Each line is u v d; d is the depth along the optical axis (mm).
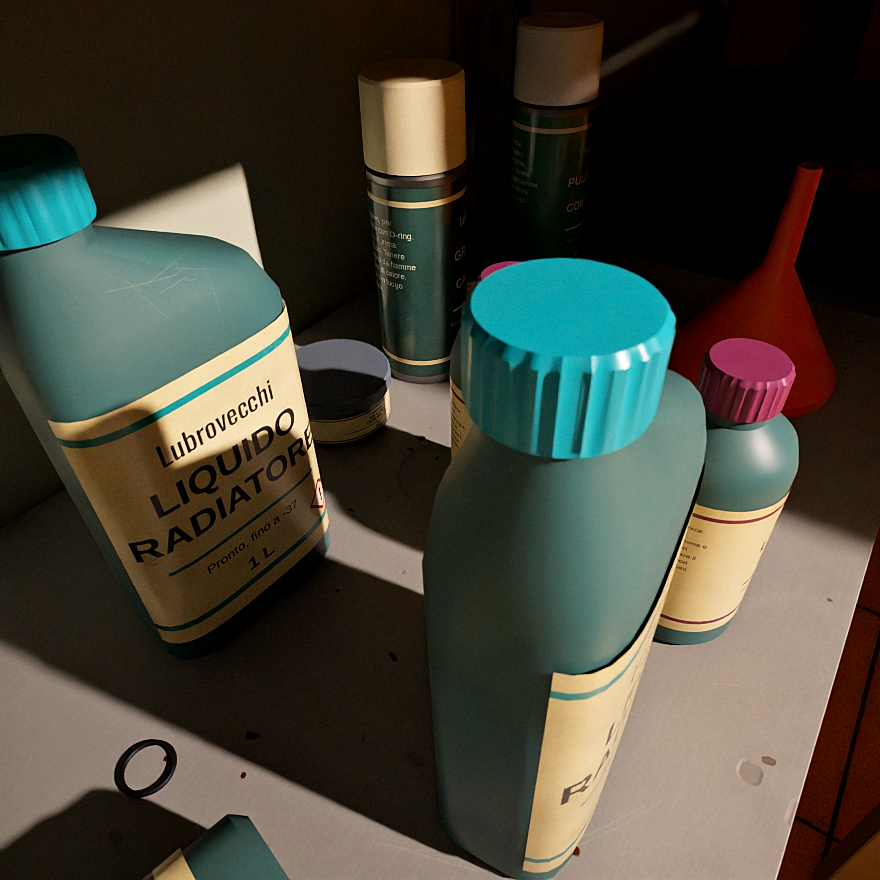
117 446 246
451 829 264
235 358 269
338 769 298
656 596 178
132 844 278
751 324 460
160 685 331
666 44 1025
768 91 925
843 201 615
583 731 177
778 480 266
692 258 664
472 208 726
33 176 198
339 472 440
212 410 271
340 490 428
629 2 873
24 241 206
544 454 129
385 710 318
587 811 234
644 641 178
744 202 663
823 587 362
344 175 560
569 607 147
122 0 370
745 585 314
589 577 144
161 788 293
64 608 367
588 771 200
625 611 154
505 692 176
